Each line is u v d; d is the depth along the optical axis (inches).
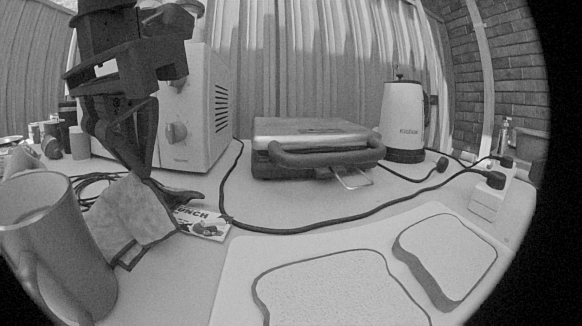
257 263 4.07
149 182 4.81
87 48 2.41
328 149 11.39
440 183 6.30
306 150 11.33
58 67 24.89
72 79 3.33
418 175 9.08
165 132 10.19
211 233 5.36
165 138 11.10
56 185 2.01
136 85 2.17
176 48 2.86
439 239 2.30
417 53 30.54
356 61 31.44
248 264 4.02
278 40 30.79
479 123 18.98
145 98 3.95
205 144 11.45
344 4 29.38
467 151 23.40
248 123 32.66
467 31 18.31
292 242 5.07
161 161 11.26
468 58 21.15
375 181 9.90
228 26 31.24
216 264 4.19
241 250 4.68
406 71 31.23
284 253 4.52
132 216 4.26
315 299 2.20
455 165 8.26
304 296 2.36
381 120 15.64
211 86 12.66
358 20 30.43
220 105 15.87
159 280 2.88
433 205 4.69
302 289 2.60
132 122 4.92
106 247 3.01
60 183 2.10
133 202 4.46
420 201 5.94
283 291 2.61
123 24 3.20
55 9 15.99
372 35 29.84
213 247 5.05
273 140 10.64
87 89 2.75
